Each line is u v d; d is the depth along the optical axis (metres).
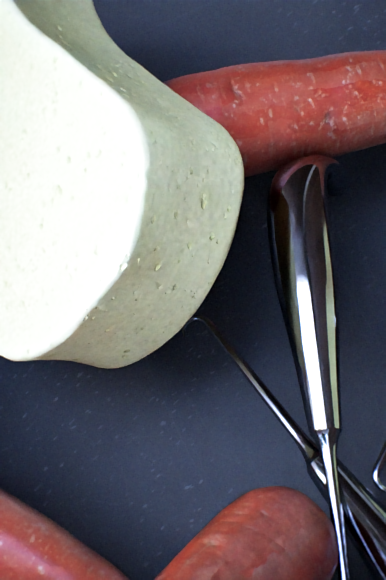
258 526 0.422
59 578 0.435
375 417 0.521
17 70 0.458
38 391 0.535
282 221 0.477
